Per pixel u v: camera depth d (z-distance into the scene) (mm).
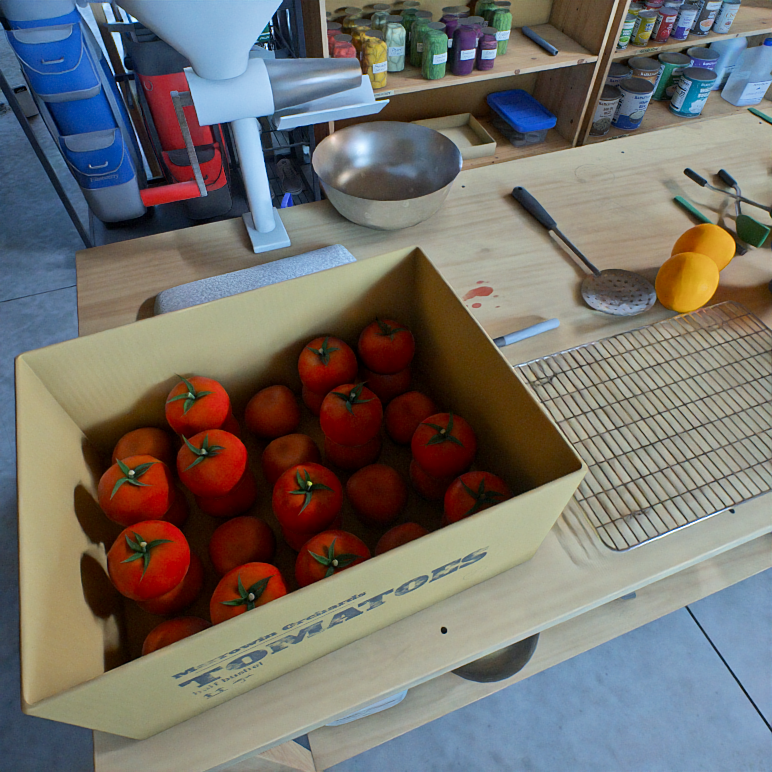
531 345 736
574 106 2428
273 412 586
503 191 965
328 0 2057
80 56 1646
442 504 581
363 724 1021
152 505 479
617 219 915
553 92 2536
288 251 857
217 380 593
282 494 471
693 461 625
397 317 639
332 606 389
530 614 519
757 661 1274
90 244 2039
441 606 523
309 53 1998
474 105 2614
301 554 444
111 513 473
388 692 480
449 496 482
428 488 549
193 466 490
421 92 2467
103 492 472
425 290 583
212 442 503
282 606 346
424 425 522
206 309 514
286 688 479
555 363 716
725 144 1073
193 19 553
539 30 2381
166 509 497
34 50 1596
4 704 1209
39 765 1141
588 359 721
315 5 1758
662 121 2658
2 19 1782
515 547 485
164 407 590
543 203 943
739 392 688
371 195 949
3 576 1385
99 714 356
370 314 615
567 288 807
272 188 2485
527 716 1202
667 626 1321
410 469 568
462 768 1143
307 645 442
